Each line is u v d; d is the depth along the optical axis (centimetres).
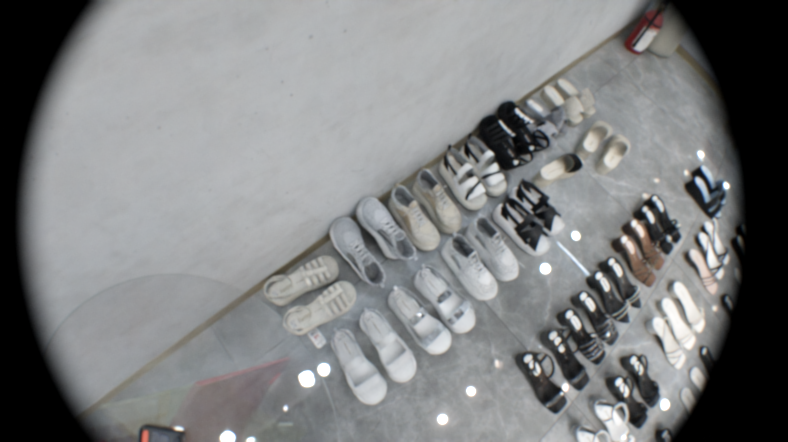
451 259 112.5
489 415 98.1
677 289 114.0
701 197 131.7
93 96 30.7
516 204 117.5
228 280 88.4
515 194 123.8
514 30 86.7
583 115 148.6
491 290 107.7
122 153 38.6
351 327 106.8
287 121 56.3
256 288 106.4
